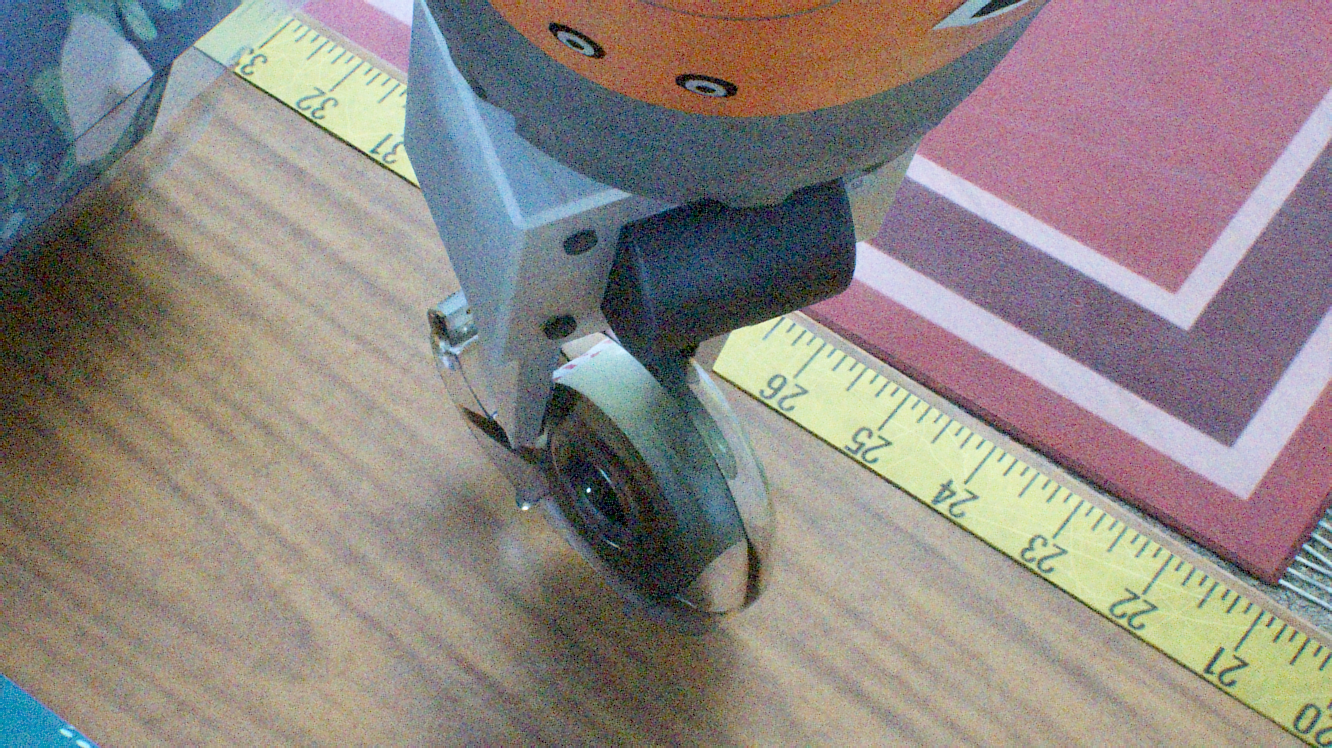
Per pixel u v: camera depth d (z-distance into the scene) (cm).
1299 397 179.6
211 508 65.5
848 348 68.9
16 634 63.2
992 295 183.9
